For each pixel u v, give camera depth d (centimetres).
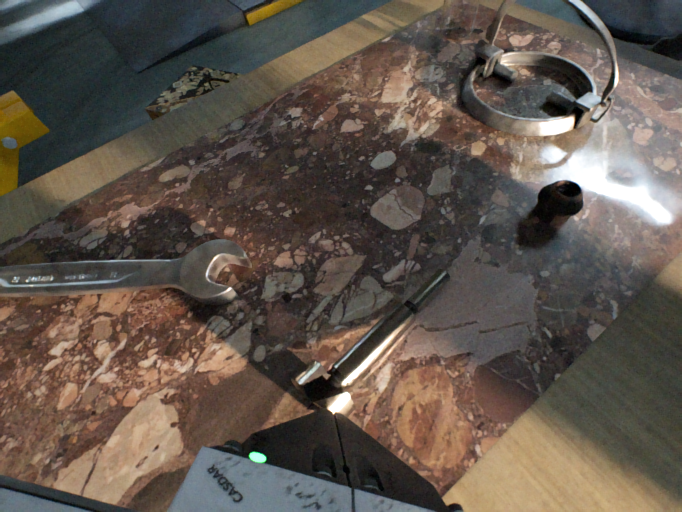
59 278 24.3
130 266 24.1
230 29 173.4
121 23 188.6
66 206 29.7
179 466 18.3
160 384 20.7
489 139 28.6
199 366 21.0
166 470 18.2
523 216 24.3
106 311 23.7
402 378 19.4
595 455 16.8
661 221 22.9
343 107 32.8
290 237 25.4
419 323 21.0
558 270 21.9
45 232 28.2
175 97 99.4
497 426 17.7
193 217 27.4
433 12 40.7
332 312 21.9
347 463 10.8
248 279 23.9
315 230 25.5
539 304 20.8
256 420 19.1
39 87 164.1
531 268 22.1
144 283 23.2
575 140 27.5
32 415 20.5
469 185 26.2
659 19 134.0
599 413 17.7
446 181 26.7
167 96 100.1
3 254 27.4
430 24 39.1
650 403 17.7
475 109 29.8
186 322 22.6
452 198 25.7
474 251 23.2
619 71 31.4
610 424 17.4
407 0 42.9
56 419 20.2
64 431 19.8
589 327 19.8
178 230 26.9
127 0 201.3
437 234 24.2
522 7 39.2
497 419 17.9
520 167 26.6
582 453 16.9
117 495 17.8
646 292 20.7
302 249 24.7
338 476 9.8
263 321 22.1
